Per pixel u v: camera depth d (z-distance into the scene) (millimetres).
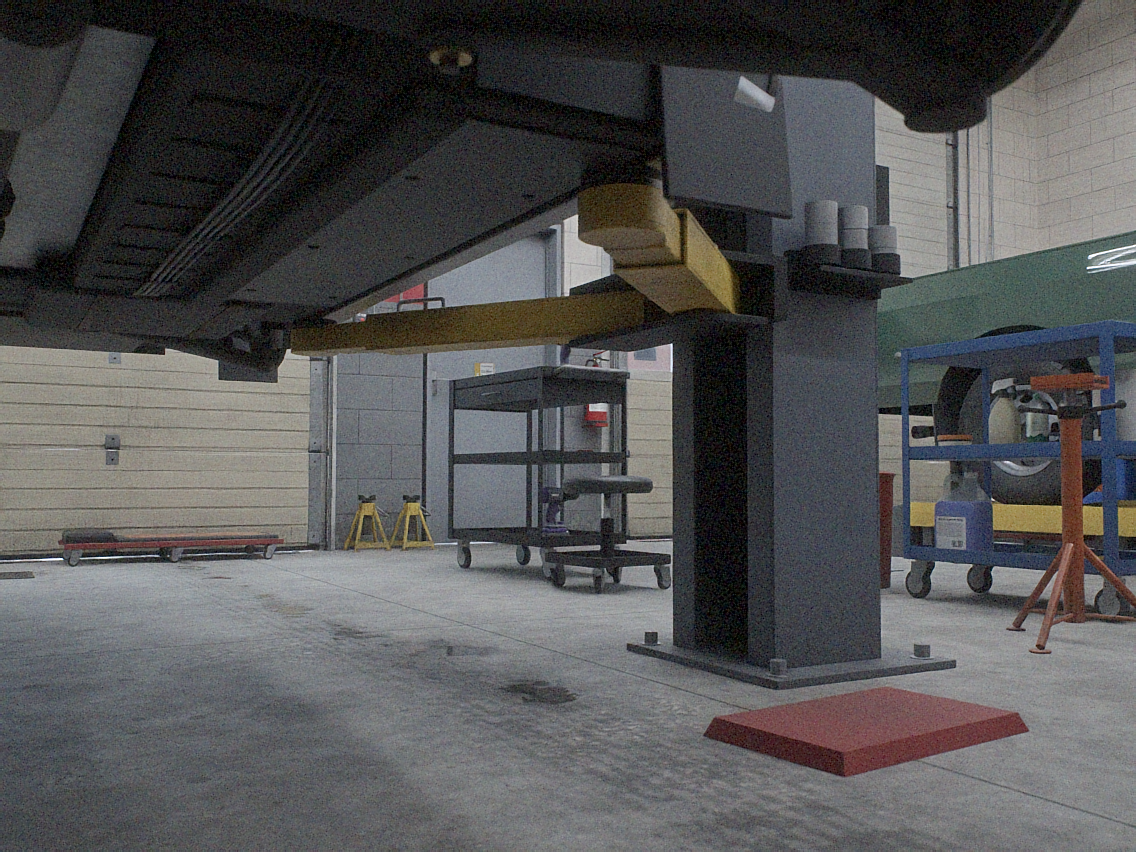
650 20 927
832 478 2199
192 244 1828
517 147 1328
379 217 1684
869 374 2264
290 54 1076
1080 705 1864
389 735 1633
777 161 1337
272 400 5743
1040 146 9198
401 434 6175
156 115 1239
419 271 2122
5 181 1524
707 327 2067
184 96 1172
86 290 2349
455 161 1387
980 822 1224
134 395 5392
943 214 8509
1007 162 9032
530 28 978
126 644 2528
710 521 2472
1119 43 8579
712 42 911
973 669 2216
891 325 5674
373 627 2825
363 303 2628
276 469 5739
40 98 1070
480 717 1757
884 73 893
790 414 2148
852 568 2217
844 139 2255
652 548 6121
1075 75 8919
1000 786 1368
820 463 2183
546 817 1238
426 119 1146
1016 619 2791
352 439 6025
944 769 1448
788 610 2124
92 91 1342
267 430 5729
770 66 931
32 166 1665
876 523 2257
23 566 4778
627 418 6903
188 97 1175
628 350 2436
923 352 3512
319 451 5844
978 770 1444
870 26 854
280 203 1624
